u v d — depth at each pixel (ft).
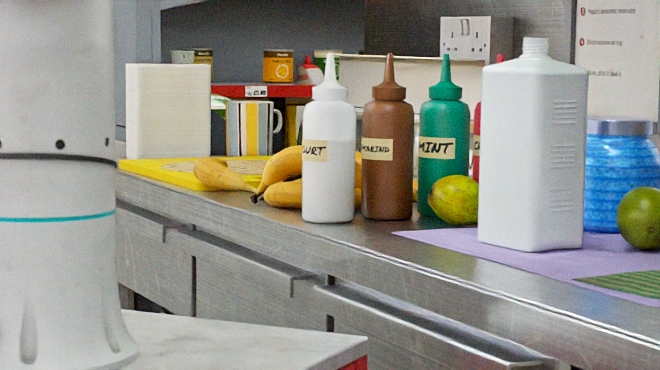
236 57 15.572
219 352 3.743
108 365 3.526
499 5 6.842
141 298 7.898
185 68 7.361
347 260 4.553
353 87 7.900
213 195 5.855
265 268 5.075
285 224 5.009
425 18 7.516
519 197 4.361
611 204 4.791
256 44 15.661
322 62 15.481
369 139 5.102
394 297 4.263
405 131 5.091
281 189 5.392
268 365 3.603
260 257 5.288
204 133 7.446
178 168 6.563
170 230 6.379
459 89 5.217
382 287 4.334
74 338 3.489
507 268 4.087
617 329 3.256
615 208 4.791
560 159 4.347
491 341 3.870
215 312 5.882
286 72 14.818
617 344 3.256
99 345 3.532
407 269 4.181
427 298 4.075
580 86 4.358
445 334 3.953
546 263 4.173
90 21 3.497
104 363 3.518
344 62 8.005
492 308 3.751
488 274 3.977
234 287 5.670
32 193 3.429
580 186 4.403
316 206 5.004
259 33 15.662
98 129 3.514
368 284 4.421
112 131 3.591
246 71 15.644
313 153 4.988
